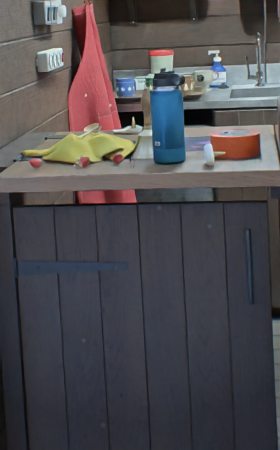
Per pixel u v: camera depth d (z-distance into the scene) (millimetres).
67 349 2054
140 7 4065
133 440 2059
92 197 3187
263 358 1993
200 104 3480
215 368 2011
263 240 1960
